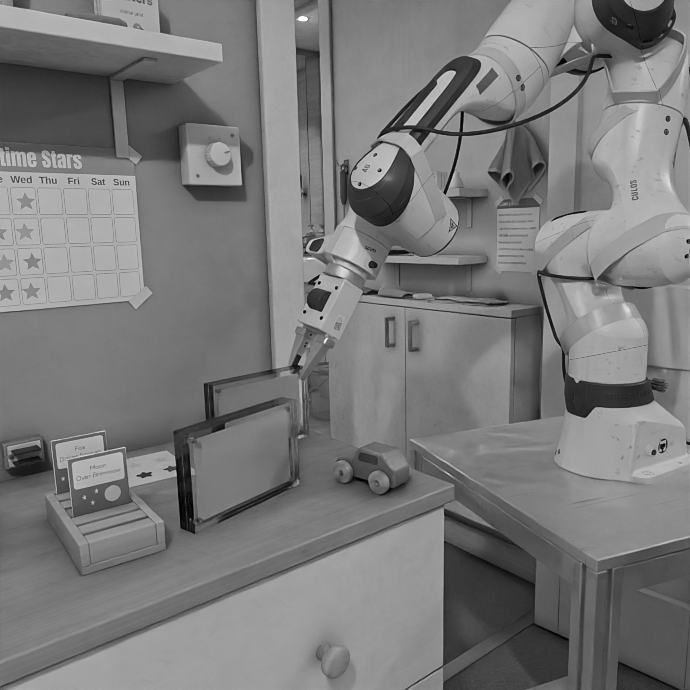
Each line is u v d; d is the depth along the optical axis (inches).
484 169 76.32
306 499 29.40
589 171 58.83
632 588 29.32
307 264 166.40
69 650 19.92
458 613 72.30
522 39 34.00
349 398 93.60
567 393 38.51
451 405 77.91
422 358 80.76
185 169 36.60
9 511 28.88
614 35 34.20
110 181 34.62
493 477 37.65
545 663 63.71
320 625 26.72
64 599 21.76
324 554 26.38
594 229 35.93
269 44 38.97
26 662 19.15
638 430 36.30
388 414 87.27
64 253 33.61
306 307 38.44
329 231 100.10
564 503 33.90
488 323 71.87
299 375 37.43
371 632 28.70
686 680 58.70
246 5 38.39
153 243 36.61
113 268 35.30
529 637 67.79
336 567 26.88
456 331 75.74
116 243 35.23
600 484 36.26
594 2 33.51
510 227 74.43
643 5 32.38
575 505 33.63
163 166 36.42
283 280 41.69
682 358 55.03
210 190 38.40
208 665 23.49
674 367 55.60
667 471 36.99
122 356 36.29
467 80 33.06
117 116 34.35
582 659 30.04
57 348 34.04
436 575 31.08
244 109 39.14
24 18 26.05
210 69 37.47
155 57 30.50
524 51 34.00
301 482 31.40
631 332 36.07
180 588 22.27
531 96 35.15
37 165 32.29
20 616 20.85
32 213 32.42
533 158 69.14
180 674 22.79
